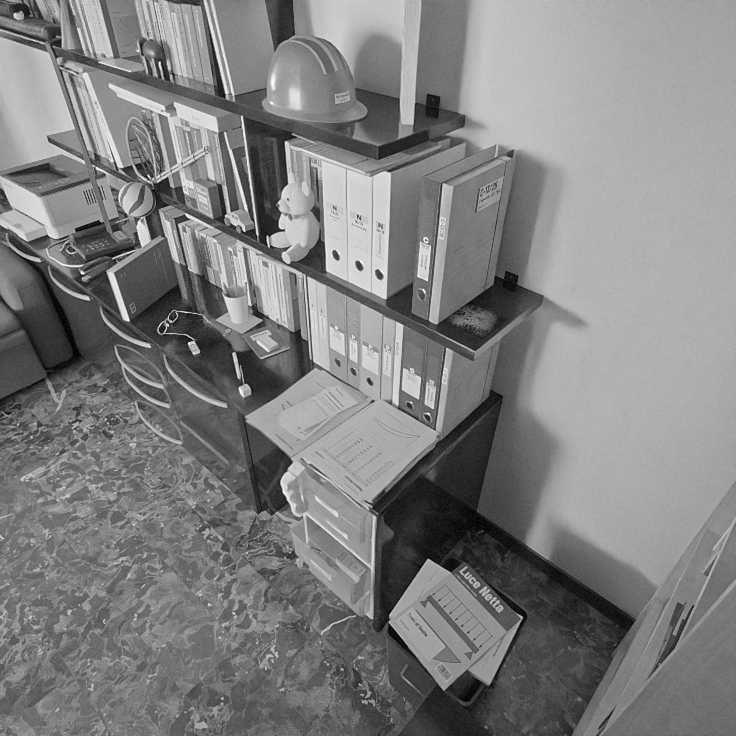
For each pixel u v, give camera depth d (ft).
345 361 5.372
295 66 4.016
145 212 6.142
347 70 4.138
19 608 6.000
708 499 4.465
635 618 5.737
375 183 3.980
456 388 4.676
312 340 5.613
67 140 7.493
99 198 7.371
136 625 5.870
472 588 4.973
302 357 5.852
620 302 4.164
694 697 2.286
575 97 3.681
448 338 4.122
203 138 5.387
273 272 5.860
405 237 4.325
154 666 5.555
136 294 6.296
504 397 5.488
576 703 5.331
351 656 5.647
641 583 5.434
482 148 4.331
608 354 4.450
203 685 5.424
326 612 5.997
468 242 4.040
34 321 8.253
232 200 5.660
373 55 4.605
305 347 5.986
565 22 3.506
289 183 5.238
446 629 4.688
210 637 5.780
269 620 5.924
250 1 4.483
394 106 4.433
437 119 4.170
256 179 5.024
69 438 7.917
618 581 5.644
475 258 4.241
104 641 5.739
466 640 4.619
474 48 3.989
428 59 4.280
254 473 6.254
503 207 4.210
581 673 5.541
